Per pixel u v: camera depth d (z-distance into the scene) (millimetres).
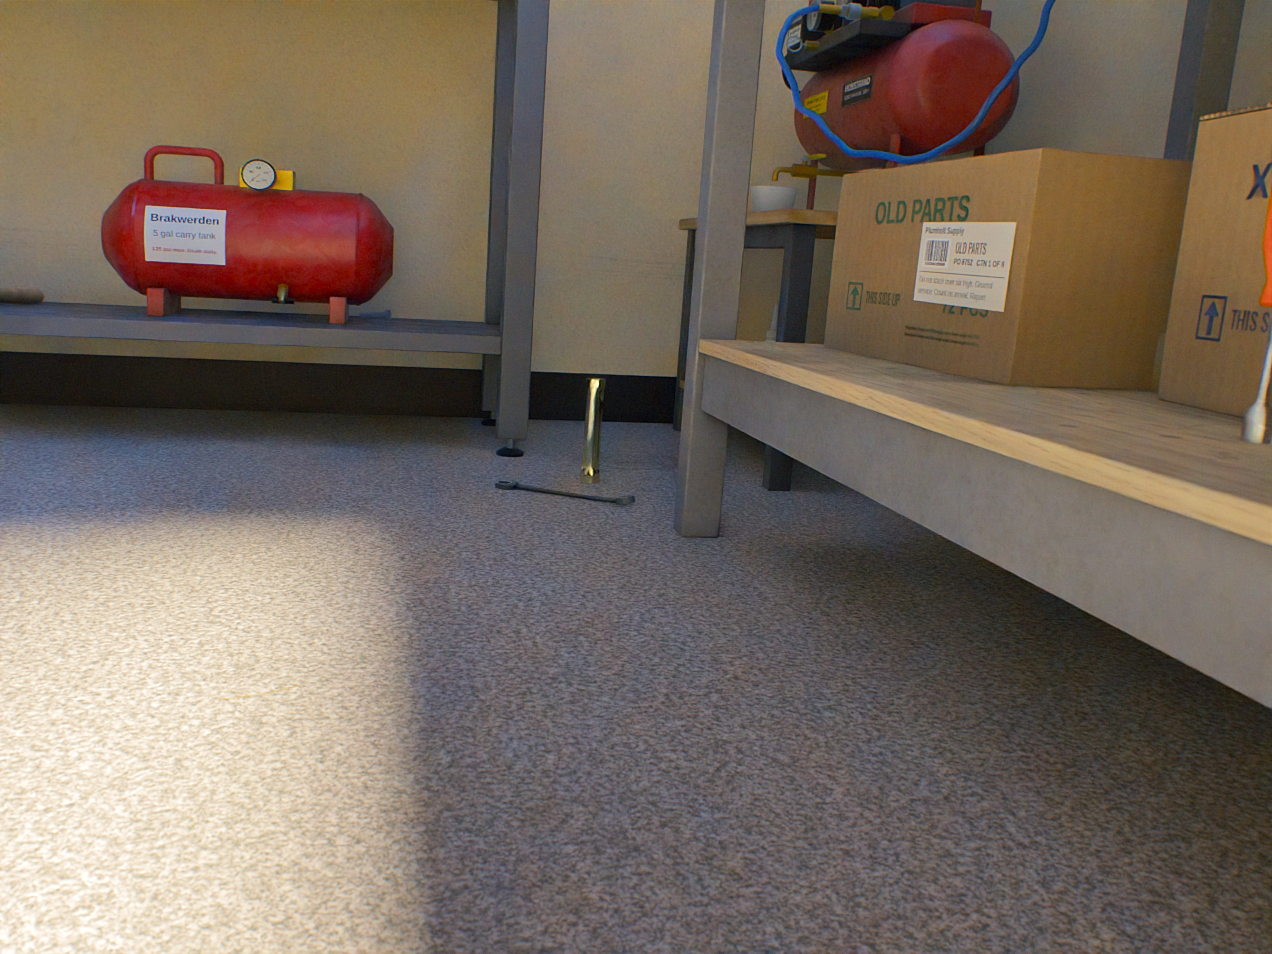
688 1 2127
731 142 1249
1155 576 527
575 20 2097
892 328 1107
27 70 1948
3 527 1207
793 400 1006
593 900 568
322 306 2119
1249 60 1416
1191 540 504
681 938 540
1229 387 786
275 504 1385
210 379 2105
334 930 531
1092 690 906
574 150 2145
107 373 2070
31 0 1928
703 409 1294
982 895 594
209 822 622
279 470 1593
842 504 1583
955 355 996
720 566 1217
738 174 1258
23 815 618
